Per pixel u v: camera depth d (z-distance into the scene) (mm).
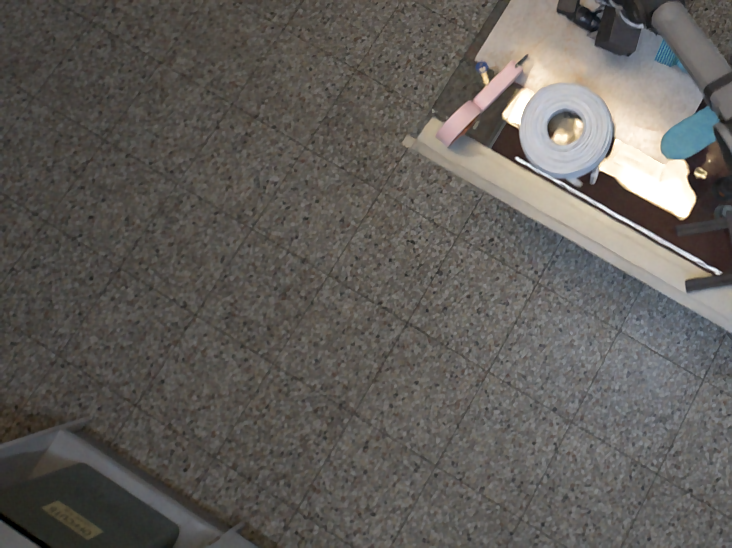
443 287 2080
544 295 2077
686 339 2052
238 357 2034
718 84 861
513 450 1983
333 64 2230
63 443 1891
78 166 2154
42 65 2225
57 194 2135
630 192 1690
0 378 2018
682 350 2045
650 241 1201
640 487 1963
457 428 1995
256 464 1971
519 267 2094
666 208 1682
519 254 2103
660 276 1182
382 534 1934
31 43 2240
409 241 2110
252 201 2133
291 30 2255
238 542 1828
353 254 2100
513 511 1948
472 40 2251
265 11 2269
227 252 2099
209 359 2032
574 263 2098
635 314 2066
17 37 2245
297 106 2200
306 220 2122
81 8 2267
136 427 1991
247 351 2038
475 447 1984
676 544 1932
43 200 2131
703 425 2000
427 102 2205
